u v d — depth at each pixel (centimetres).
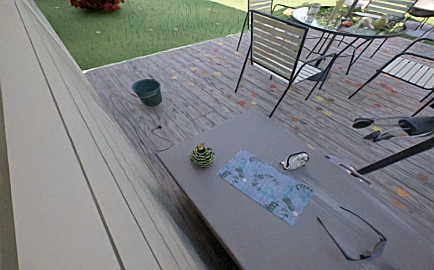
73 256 12.3
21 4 98.4
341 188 64.8
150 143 145.4
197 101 183.9
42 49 59.9
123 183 37.7
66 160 21.1
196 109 175.4
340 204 60.8
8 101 18.3
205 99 186.5
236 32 320.9
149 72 220.7
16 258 9.0
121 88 196.5
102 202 22.3
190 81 209.1
